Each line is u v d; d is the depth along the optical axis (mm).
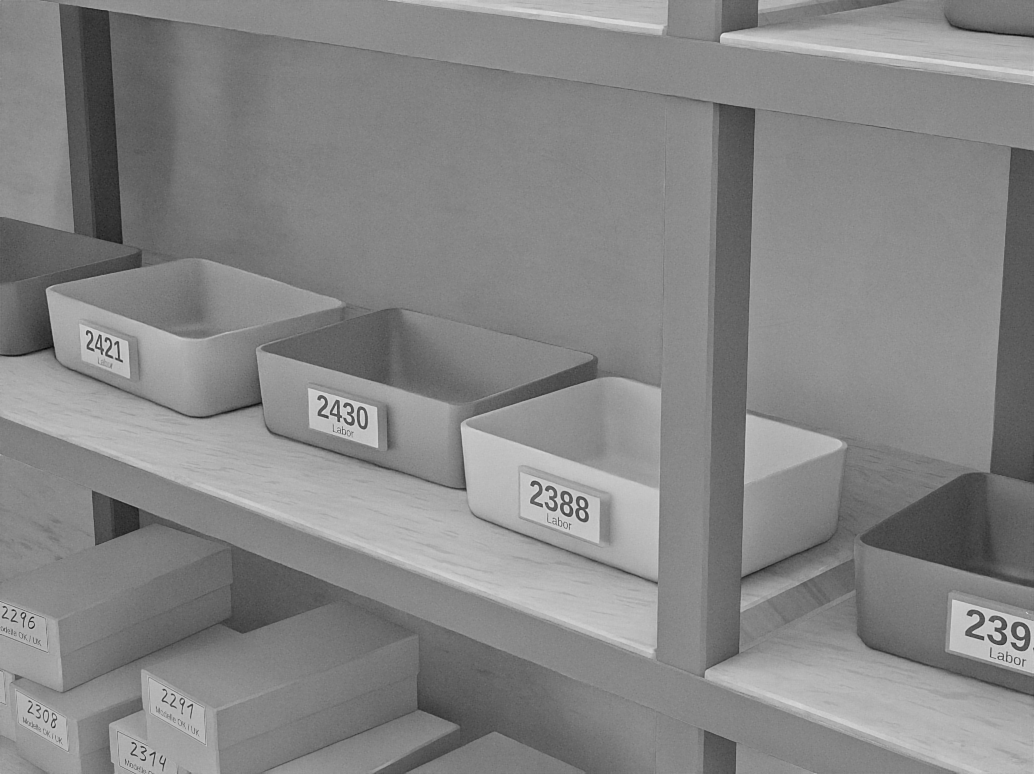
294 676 1520
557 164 1510
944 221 1302
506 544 1176
